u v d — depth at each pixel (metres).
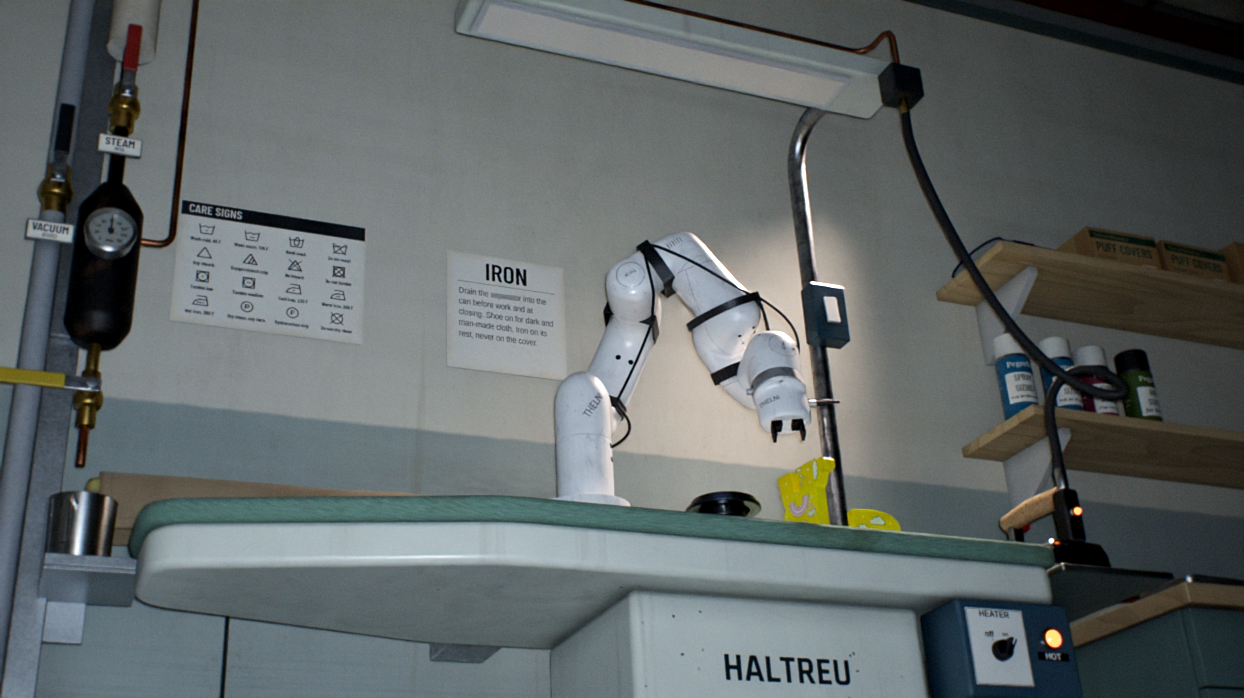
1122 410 2.969
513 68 2.739
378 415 2.323
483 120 2.659
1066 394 2.730
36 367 1.890
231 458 2.199
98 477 1.956
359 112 2.561
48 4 2.415
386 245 2.465
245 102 2.480
